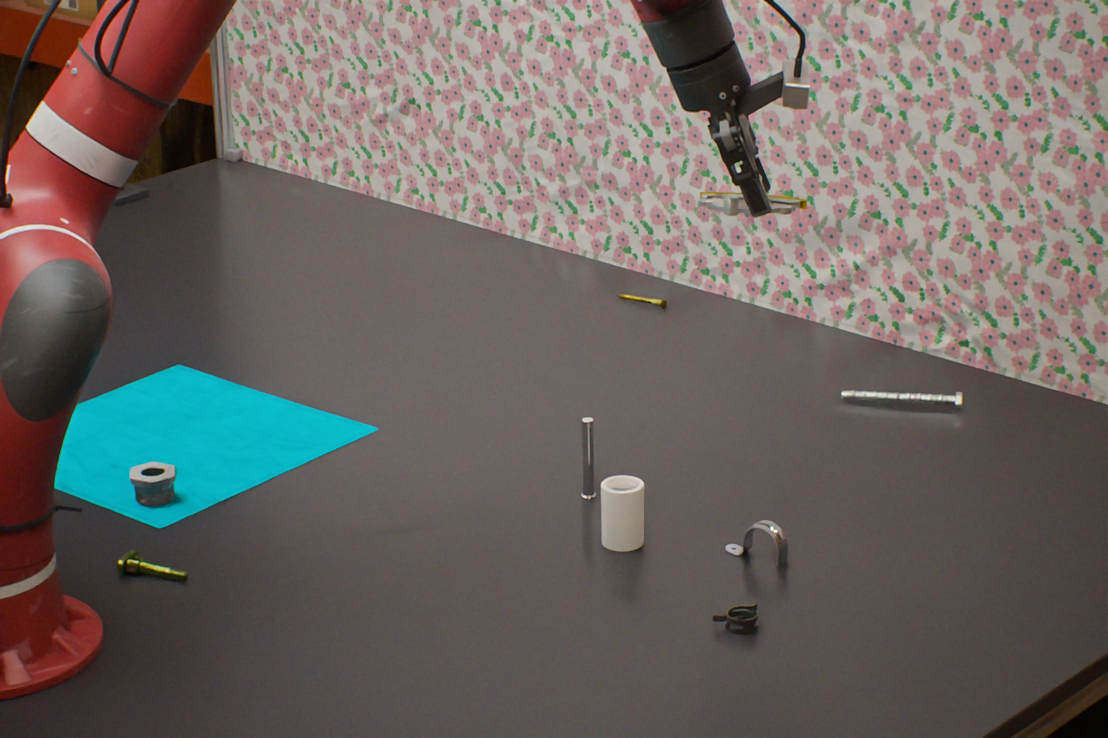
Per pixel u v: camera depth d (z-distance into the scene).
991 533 2.566
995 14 2.827
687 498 2.657
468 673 2.311
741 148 2.508
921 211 2.975
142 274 3.335
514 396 2.924
